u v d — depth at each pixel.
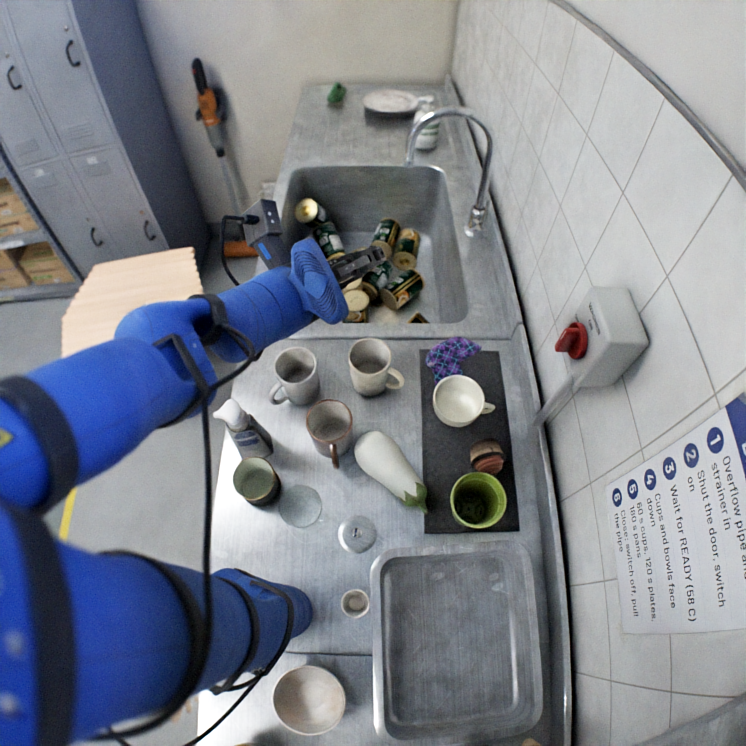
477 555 0.673
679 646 0.326
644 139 0.421
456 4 1.298
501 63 0.926
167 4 1.241
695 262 0.361
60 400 0.174
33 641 0.075
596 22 0.472
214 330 0.362
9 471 0.145
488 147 0.879
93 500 1.595
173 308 0.328
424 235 1.499
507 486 0.759
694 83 0.312
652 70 0.379
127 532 1.533
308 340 0.934
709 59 0.275
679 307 0.394
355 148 1.335
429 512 0.739
